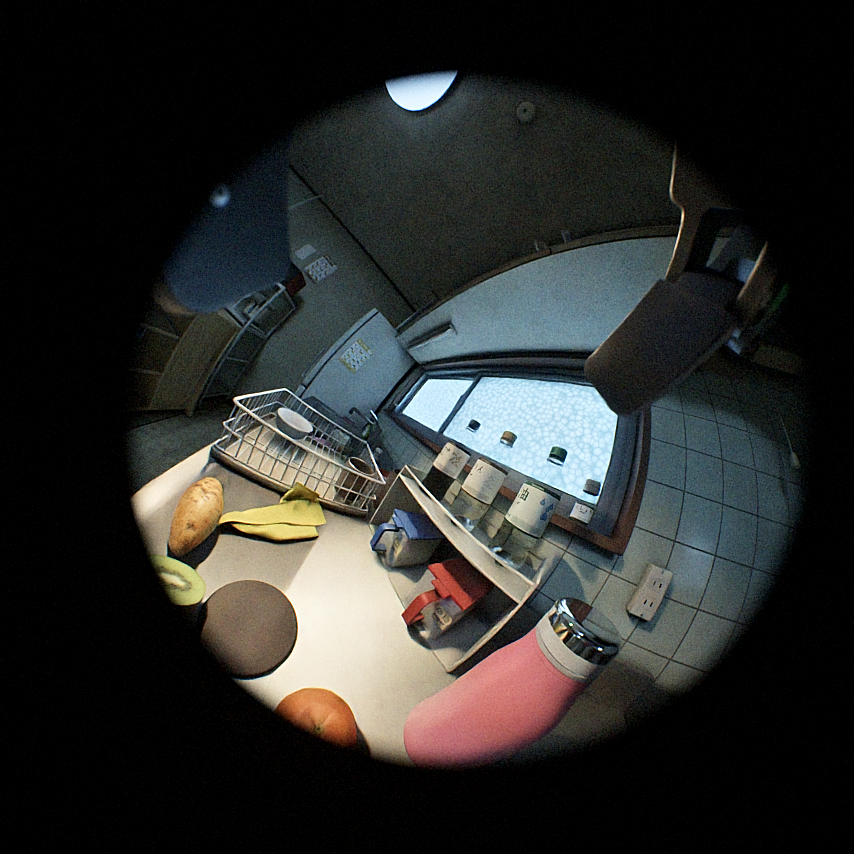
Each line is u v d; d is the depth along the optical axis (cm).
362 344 99.7
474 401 72.1
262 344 62.9
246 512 6.7
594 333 35.3
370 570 16.7
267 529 7.9
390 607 12.1
